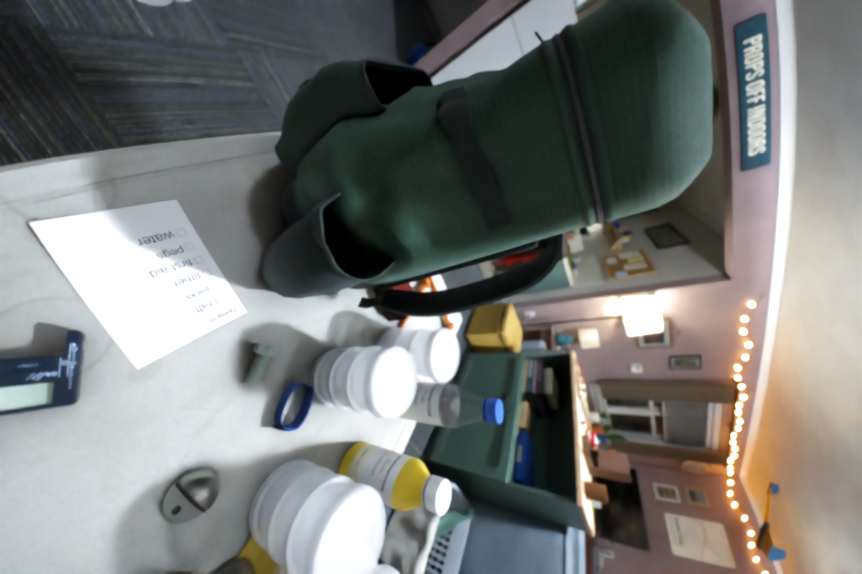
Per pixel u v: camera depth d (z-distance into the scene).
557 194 0.194
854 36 0.845
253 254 0.309
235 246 0.294
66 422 0.170
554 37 0.160
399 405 0.403
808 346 1.573
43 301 0.173
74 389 0.165
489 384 1.738
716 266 2.099
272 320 0.312
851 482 1.280
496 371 1.809
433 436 1.630
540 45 0.166
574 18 1.557
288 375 0.314
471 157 0.201
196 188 0.271
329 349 0.369
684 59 0.129
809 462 1.678
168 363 0.226
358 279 0.227
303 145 0.279
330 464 0.333
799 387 1.719
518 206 0.221
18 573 0.133
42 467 0.156
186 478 0.212
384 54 2.105
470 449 1.400
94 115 0.660
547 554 1.119
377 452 0.335
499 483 1.202
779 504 2.128
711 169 2.353
